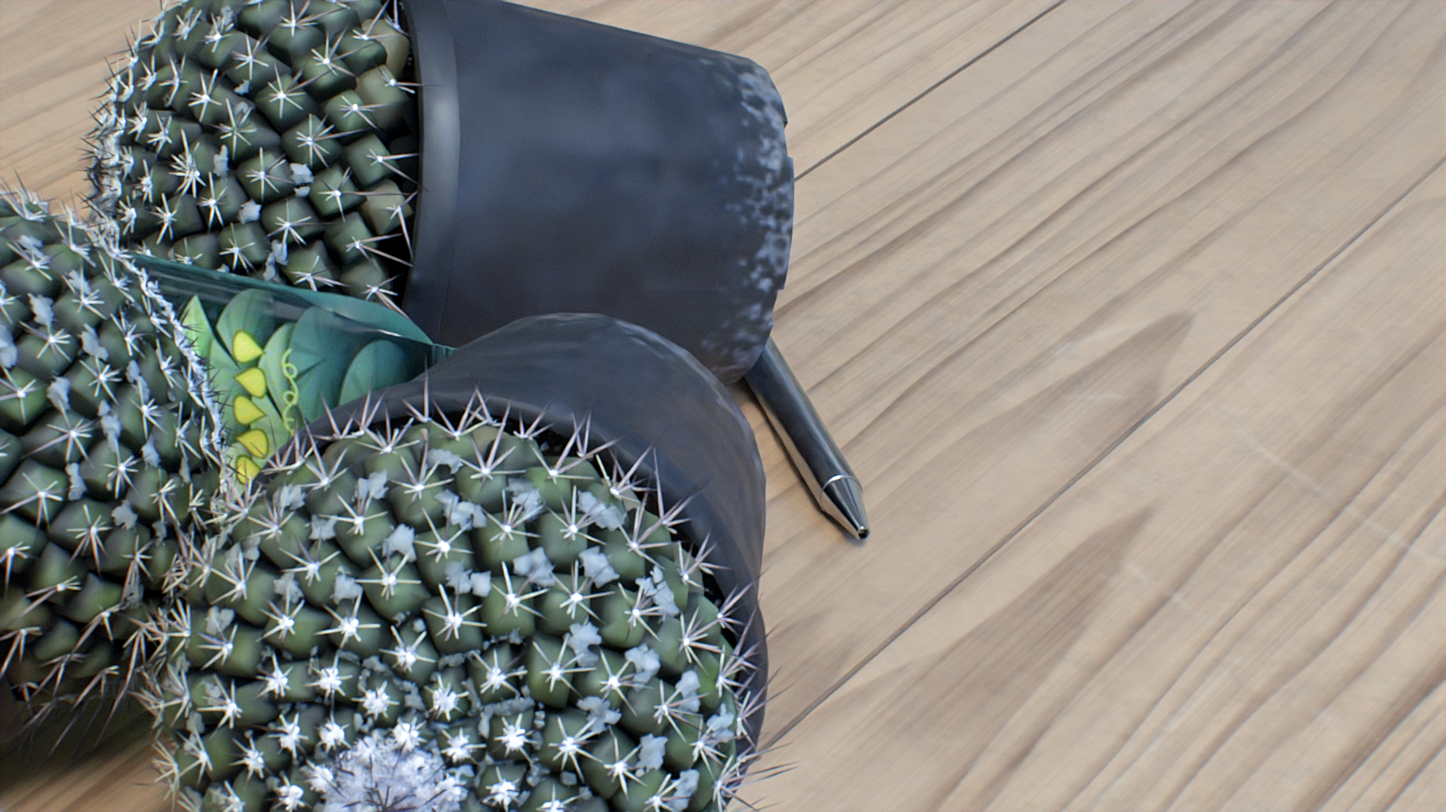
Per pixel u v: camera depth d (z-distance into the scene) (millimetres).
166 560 657
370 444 602
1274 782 696
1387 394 827
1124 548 768
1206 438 809
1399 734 710
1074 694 721
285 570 583
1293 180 921
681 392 674
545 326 688
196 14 761
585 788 587
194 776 602
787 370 815
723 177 777
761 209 782
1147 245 889
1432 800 691
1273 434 810
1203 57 986
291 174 737
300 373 717
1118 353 842
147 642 667
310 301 719
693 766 597
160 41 759
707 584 628
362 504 584
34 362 639
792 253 884
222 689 586
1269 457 802
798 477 792
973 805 688
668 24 1001
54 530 640
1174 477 794
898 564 762
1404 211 907
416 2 760
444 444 597
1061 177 921
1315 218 903
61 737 676
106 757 699
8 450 634
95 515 641
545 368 649
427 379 623
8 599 645
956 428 811
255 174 734
